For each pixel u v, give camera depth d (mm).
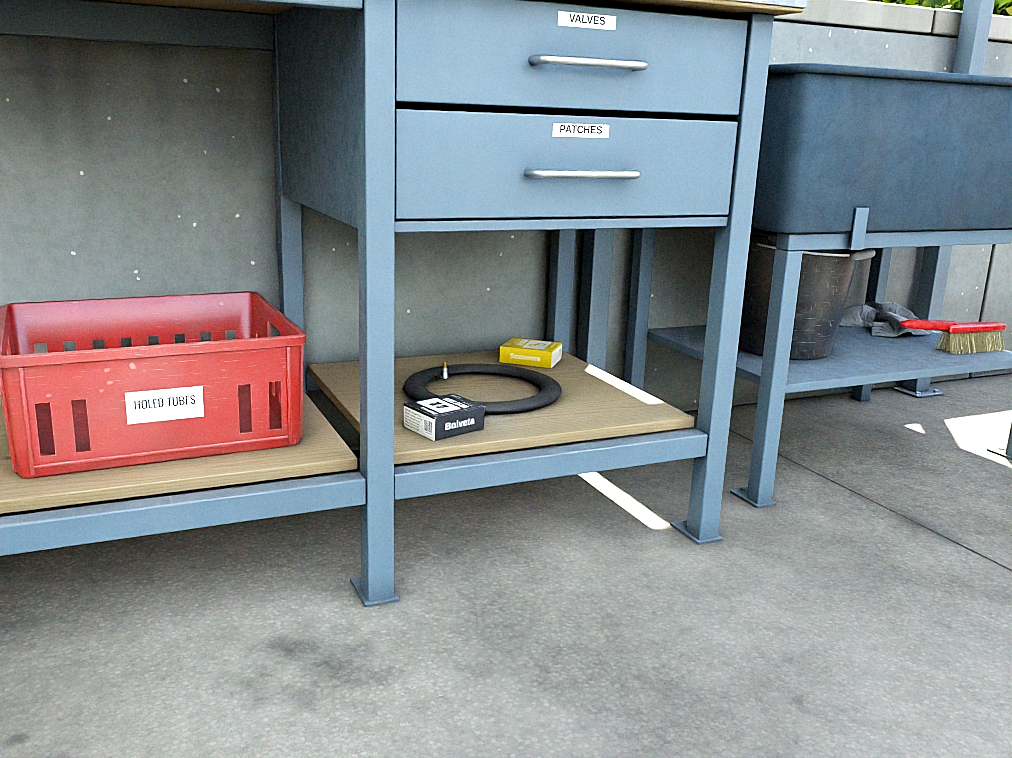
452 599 1365
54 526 1134
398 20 1144
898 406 2403
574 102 1271
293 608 1325
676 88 1331
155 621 1279
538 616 1327
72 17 1487
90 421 1216
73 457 1220
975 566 1528
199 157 1675
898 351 1985
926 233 1729
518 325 2039
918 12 2259
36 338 1470
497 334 2023
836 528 1655
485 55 1202
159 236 1683
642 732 1082
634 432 1511
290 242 1722
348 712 1100
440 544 1539
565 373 1796
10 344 1364
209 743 1038
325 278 1831
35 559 1441
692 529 1593
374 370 1248
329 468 1305
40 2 1463
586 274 2020
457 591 1389
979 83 1662
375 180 1180
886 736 1090
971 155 1710
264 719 1082
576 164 1298
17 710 1082
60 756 1009
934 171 1682
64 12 1480
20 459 1194
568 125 1276
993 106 1700
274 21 1611
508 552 1519
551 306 2012
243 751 1027
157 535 1536
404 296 1910
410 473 1318
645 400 1639
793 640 1288
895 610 1378
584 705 1128
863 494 1814
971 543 1613
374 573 1332
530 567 1471
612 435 1494
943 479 1907
